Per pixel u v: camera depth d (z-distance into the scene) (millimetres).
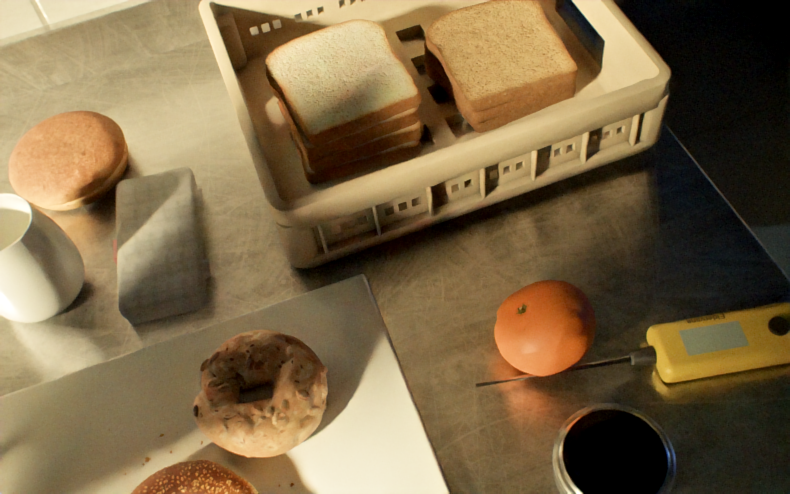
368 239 638
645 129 657
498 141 603
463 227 665
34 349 637
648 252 634
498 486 540
